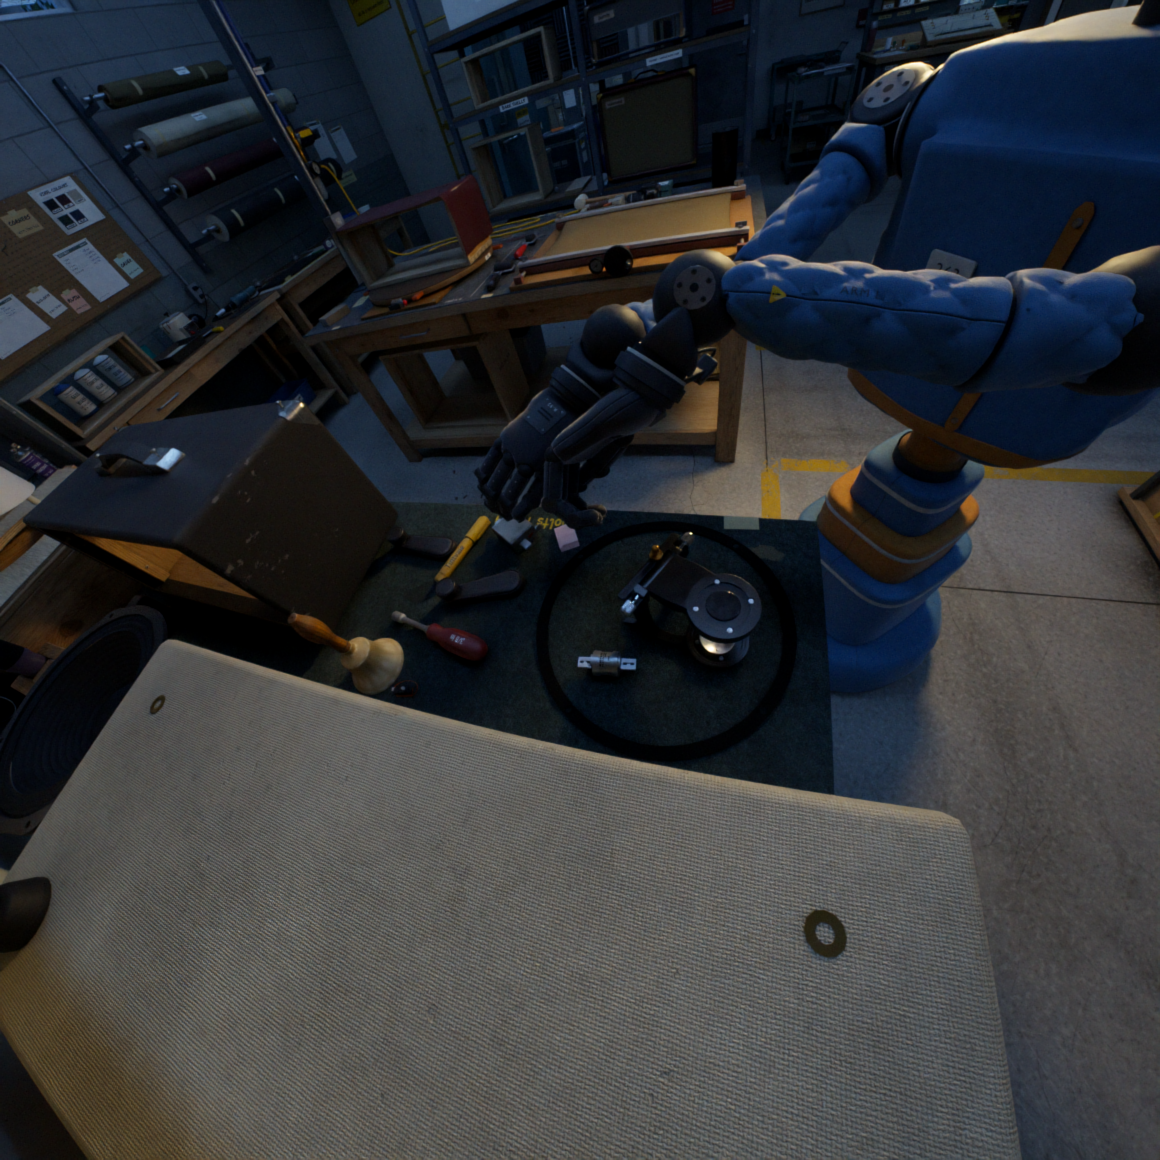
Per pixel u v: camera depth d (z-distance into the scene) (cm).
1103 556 115.5
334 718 22.9
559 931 14.9
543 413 44.7
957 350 23.1
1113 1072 60.5
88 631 53.4
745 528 52.6
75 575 69.4
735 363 138.8
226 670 27.2
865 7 407.2
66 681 50.1
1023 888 80.0
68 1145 16.8
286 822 19.9
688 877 15.0
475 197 144.9
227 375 275.4
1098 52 28.3
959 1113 9.6
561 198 262.5
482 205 149.6
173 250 231.7
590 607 51.6
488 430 209.0
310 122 302.3
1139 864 76.0
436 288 148.1
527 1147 11.3
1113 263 20.9
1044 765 91.6
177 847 20.3
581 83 208.6
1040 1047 65.5
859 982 12.0
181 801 21.9
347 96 329.6
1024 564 121.2
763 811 15.7
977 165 38.5
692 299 27.7
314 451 51.3
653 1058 12.1
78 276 189.7
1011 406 47.6
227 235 235.5
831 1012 11.7
